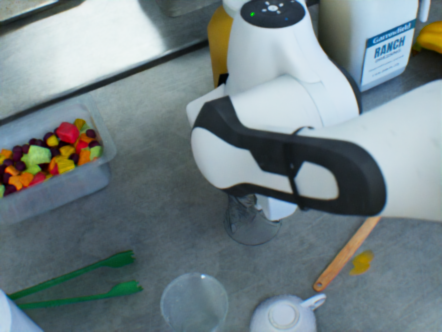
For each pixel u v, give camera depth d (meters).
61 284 0.862
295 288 0.823
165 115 1.088
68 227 0.937
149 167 1.009
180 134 1.053
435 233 0.852
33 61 1.229
